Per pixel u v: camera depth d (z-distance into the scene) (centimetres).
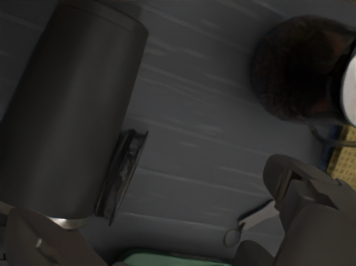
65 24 26.3
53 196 26.2
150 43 35.6
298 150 47.1
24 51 31.3
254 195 46.1
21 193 25.7
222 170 43.1
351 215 12.6
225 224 45.4
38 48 27.3
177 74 37.6
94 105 26.5
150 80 36.6
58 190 26.3
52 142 25.8
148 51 35.7
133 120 37.0
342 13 44.2
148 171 39.1
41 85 26.0
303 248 10.5
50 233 12.9
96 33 26.1
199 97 39.3
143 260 41.4
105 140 27.9
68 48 26.0
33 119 25.8
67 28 26.2
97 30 26.1
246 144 43.5
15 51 31.1
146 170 39.0
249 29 39.6
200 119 40.1
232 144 42.6
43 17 31.3
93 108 26.5
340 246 10.6
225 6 37.8
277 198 19.9
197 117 39.9
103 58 26.4
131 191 39.0
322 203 15.5
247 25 39.4
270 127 44.3
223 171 43.2
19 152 25.8
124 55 27.3
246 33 39.6
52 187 26.1
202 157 41.5
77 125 26.2
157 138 38.6
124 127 36.8
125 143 30.6
